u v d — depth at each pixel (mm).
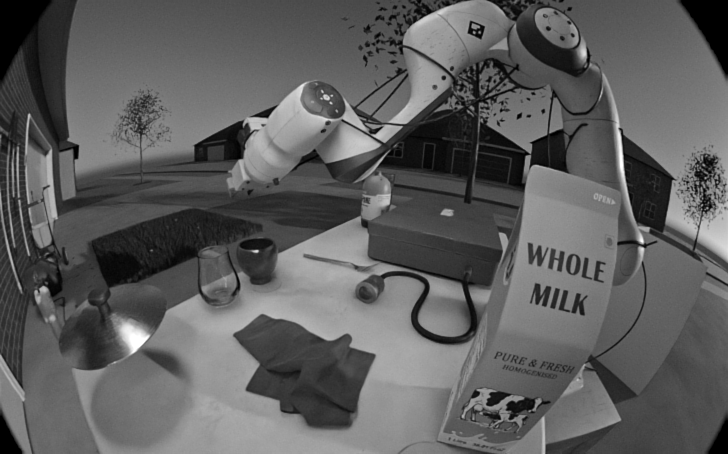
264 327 347
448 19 239
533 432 186
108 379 173
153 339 272
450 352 329
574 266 122
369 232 586
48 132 1779
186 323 325
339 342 304
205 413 195
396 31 2269
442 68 287
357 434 207
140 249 1913
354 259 614
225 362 273
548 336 125
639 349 723
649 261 730
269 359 286
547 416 317
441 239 515
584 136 245
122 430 124
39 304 587
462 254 505
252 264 425
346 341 313
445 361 312
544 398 135
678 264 524
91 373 163
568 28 146
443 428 193
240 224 2821
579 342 115
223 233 2488
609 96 193
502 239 867
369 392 262
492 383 152
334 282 502
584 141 248
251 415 210
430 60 283
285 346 312
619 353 864
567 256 124
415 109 338
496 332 140
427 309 431
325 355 270
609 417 253
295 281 492
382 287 455
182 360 255
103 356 122
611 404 281
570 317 120
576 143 264
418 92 321
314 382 230
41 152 1716
